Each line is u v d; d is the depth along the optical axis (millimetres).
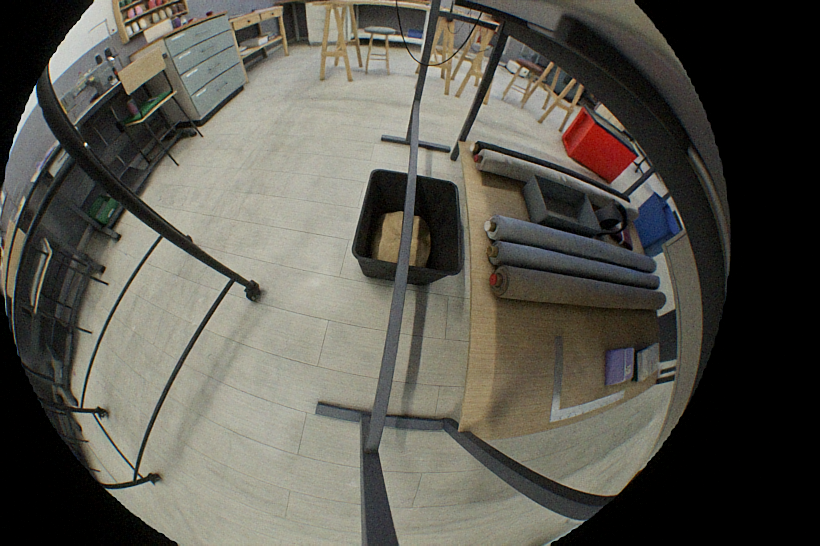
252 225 1002
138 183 1055
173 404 570
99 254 872
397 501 447
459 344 762
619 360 493
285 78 1922
